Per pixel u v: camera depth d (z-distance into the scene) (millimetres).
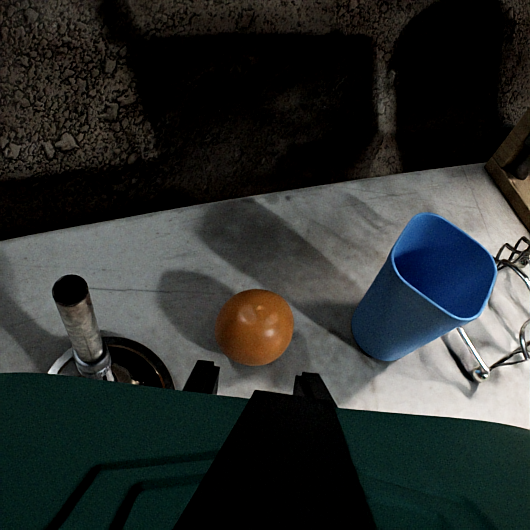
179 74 811
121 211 895
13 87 707
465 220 432
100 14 699
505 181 459
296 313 343
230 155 935
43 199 827
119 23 717
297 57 903
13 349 286
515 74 1175
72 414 54
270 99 920
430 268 312
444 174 462
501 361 334
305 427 53
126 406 59
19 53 682
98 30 710
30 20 665
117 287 325
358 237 393
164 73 797
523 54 1148
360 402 315
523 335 297
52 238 335
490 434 63
